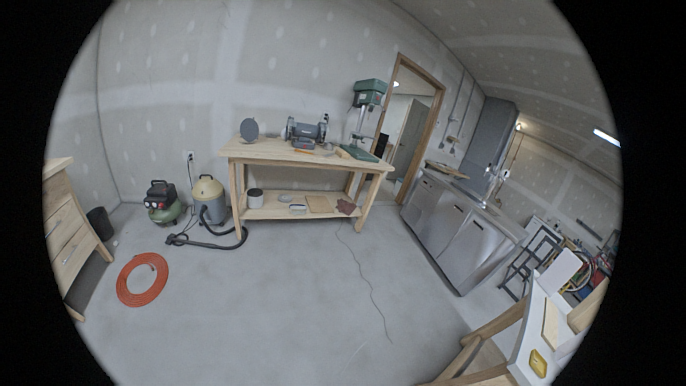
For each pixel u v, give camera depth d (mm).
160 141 973
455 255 1218
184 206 1359
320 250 1423
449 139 2308
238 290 877
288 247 1360
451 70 1599
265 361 542
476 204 1120
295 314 854
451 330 814
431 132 2062
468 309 981
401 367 598
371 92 1155
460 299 1091
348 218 1983
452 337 757
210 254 1032
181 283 729
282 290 986
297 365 568
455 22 861
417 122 3233
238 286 902
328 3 867
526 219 2428
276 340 671
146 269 652
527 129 2059
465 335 753
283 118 1365
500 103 1842
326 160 1095
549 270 332
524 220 2479
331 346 708
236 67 971
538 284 361
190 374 311
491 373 190
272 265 1149
